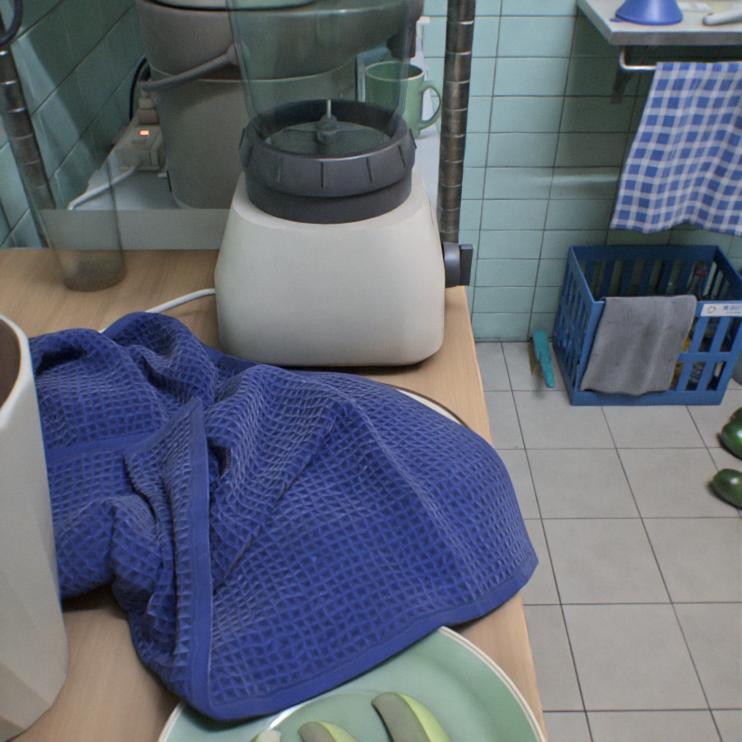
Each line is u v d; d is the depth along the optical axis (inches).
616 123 66.54
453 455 18.76
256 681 14.97
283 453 18.32
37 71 36.03
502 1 60.29
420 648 15.62
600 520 62.33
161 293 26.95
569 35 61.93
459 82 27.66
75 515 16.76
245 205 22.03
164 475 17.84
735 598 56.61
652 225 59.75
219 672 14.73
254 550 16.96
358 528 16.89
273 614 15.78
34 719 14.91
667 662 52.61
